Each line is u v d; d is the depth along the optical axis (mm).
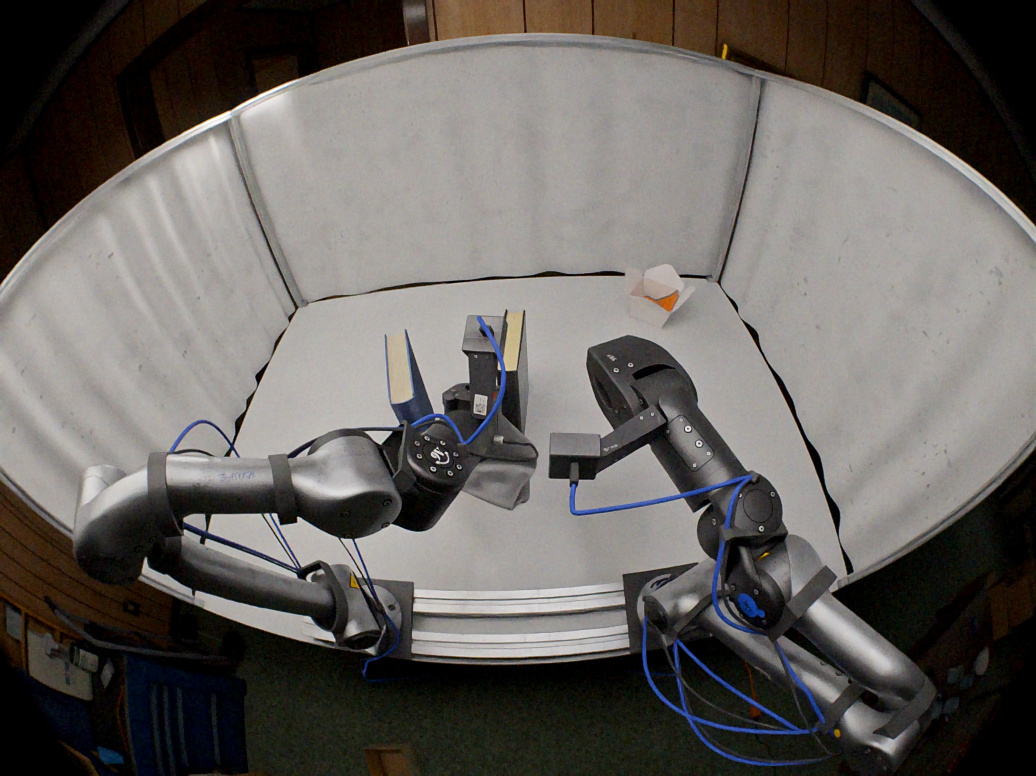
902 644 817
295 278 1047
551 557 610
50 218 478
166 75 556
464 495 692
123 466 408
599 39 548
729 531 257
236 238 765
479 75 649
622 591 533
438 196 908
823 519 585
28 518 348
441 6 547
